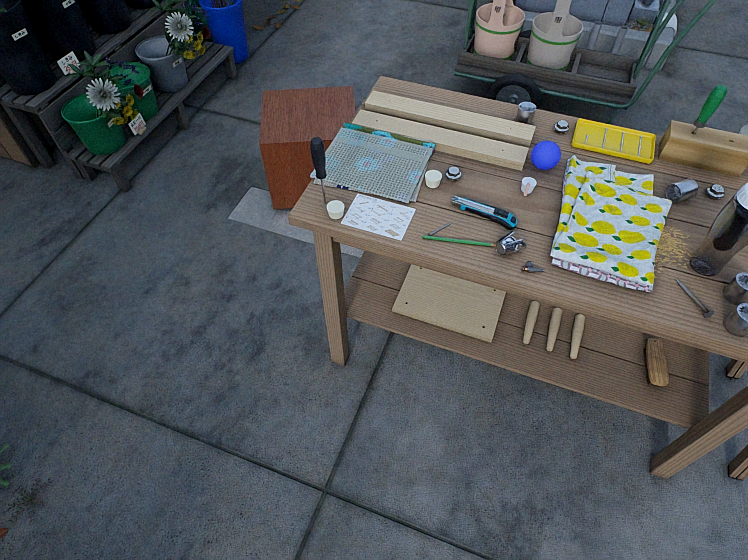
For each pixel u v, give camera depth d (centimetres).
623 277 105.6
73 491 157.4
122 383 178.6
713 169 128.6
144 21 248.1
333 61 298.7
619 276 106.0
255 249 214.3
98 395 176.3
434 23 323.7
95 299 199.8
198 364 182.8
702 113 122.0
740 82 283.2
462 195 124.6
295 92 216.9
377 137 136.1
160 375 180.3
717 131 127.4
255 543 148.5
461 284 168.4
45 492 157.3
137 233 220.1
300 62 298.3
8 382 179.2
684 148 127.3
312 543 148.3
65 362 183.6
